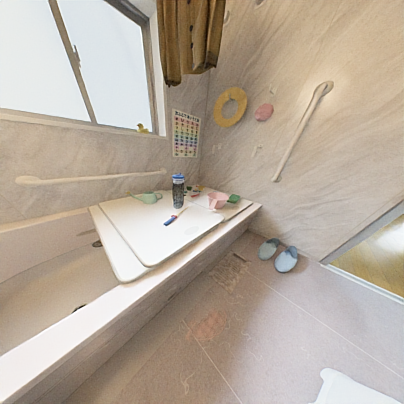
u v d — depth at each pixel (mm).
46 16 459
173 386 382
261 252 878
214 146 1010
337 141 611
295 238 923
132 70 702
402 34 424
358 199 635
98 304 311
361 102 526
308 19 538
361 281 751
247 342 480
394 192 553
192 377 399
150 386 379
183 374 403
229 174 1108
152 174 902
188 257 464
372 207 613
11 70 462
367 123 535
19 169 525
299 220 859
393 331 539
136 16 613
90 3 519
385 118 502
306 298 643
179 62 537
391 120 495
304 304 616
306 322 550
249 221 1045
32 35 458
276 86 686
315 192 743
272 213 972
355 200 644
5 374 211
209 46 412
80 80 576
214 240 562
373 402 298
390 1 418
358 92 522
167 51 530
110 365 413
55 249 682
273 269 795
